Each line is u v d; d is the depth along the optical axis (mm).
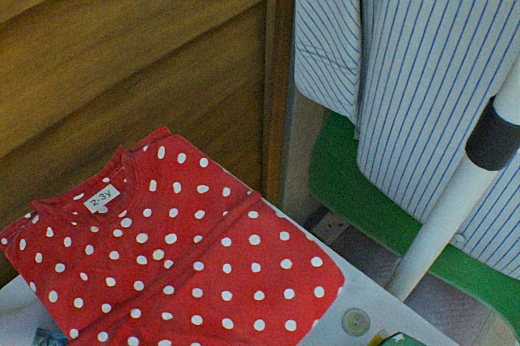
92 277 284
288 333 264
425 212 443
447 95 350
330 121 596
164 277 287
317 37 409
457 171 288
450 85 343
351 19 364
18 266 284
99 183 343
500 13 283
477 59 317
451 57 327
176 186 334
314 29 405
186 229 312
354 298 358
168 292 282
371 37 389
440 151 387
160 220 318
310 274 280
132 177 342
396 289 424
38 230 306
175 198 329
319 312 270
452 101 351
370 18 375
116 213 322
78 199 333
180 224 315
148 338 259
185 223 315
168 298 280
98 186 342
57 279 278
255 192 323
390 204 623
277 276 284
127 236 309
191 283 287
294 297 274
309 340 336
